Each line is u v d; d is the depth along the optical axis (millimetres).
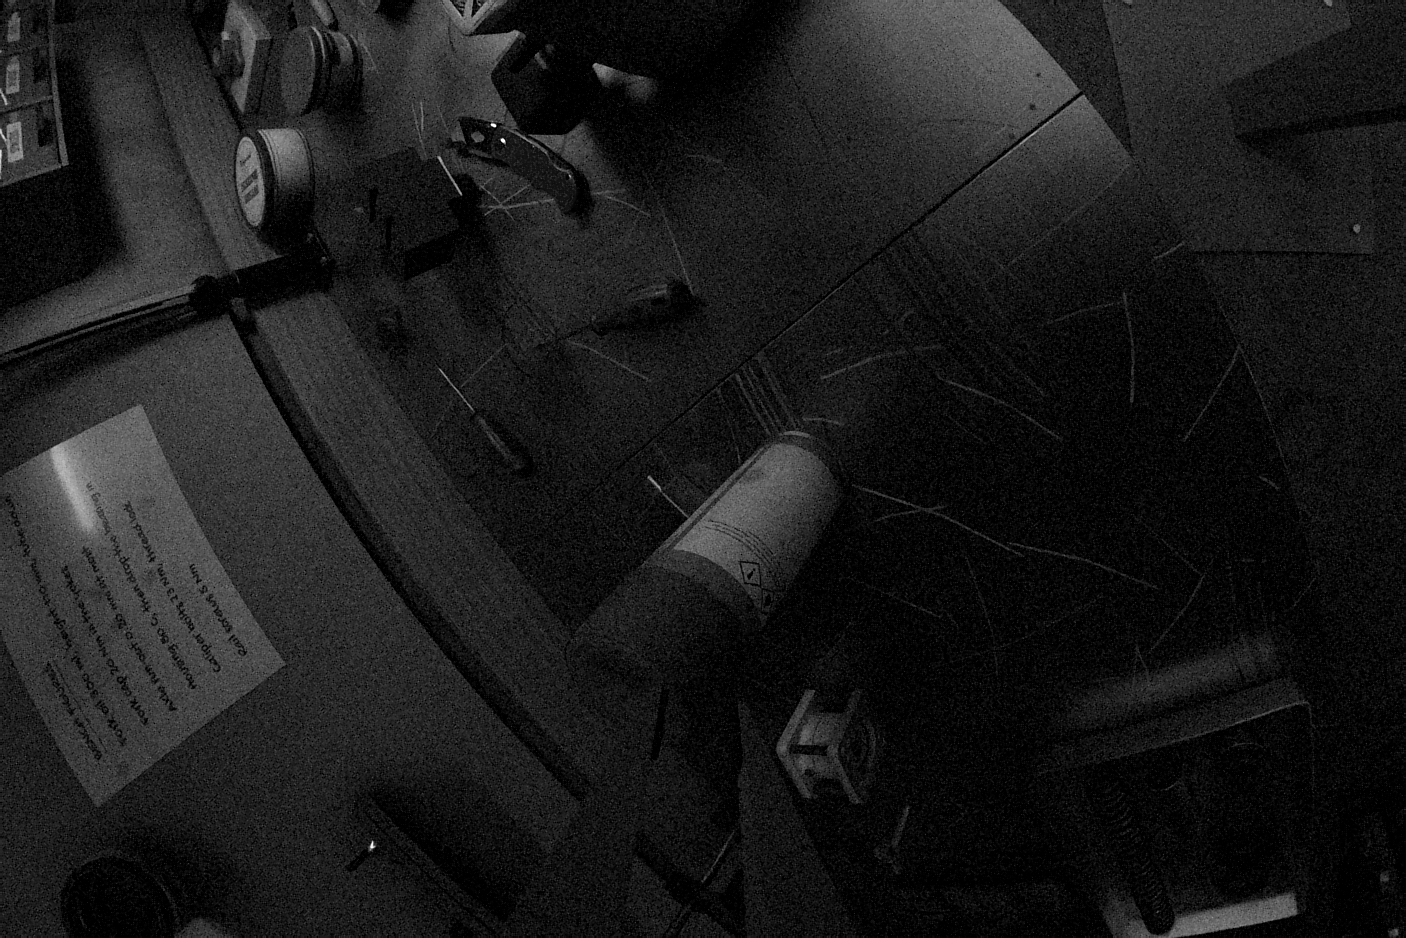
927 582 335
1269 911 238
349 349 565
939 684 365
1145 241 193
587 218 347
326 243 535
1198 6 514
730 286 319
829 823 519
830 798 495
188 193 509
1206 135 621
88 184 404
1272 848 231
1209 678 247
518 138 330
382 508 517
